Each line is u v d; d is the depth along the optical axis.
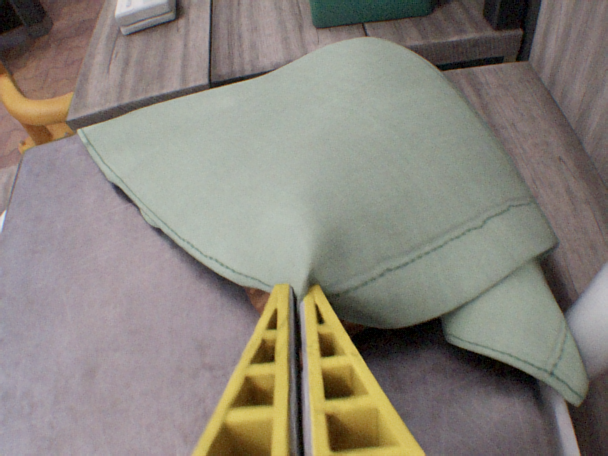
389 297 0.135
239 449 0.083
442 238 0.145
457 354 0.153
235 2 0.485
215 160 0.183
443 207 0.152
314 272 0.124
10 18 2.305
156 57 0.449
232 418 0.080
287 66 0.242
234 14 0.471
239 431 0.081
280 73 0.234
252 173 0.166
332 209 0.136
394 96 0.189
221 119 0.209
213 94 0.232
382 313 0.136
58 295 0.188
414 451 0.068
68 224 0.208
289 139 0.176
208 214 0.166
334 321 0.107
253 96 0.220
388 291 0.134
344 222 0.135
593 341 0.130
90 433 0.154
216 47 0.441
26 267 0.198
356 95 0.191
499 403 0.141
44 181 0.227
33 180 0.229
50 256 0.200
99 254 0.196
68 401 0.161
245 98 0.220
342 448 0.084
